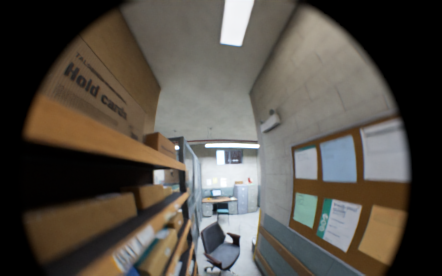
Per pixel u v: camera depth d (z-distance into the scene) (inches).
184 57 24.73
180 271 24.40
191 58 25.79
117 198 10.68
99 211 7.30
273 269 32.68
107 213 8.48
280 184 36.16
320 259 13.40
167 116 73.09
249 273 44.34
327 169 15.32
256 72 32.91
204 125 99.36
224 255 45.50
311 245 17.79
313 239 17.48
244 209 148.80
